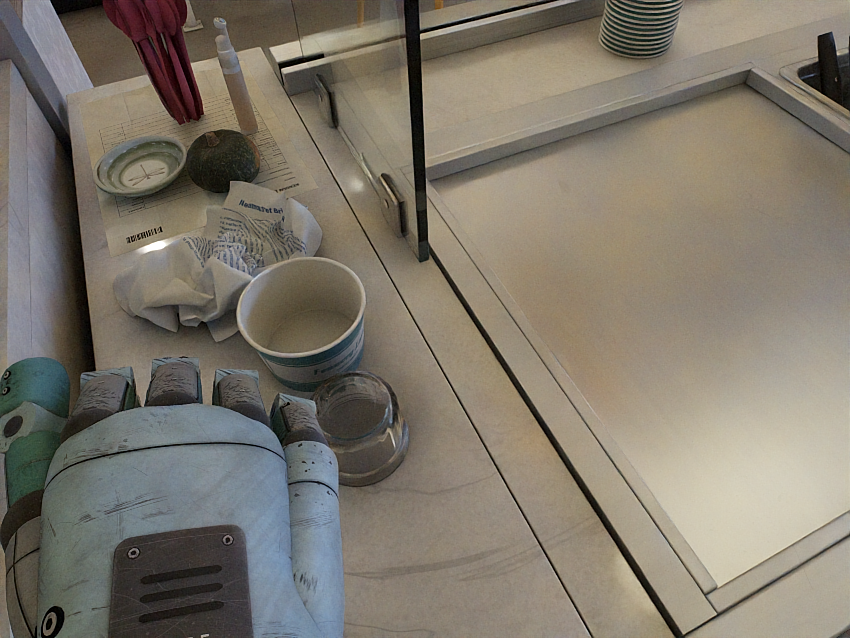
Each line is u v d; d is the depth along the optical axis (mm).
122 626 143
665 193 608
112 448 178
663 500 408
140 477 172
